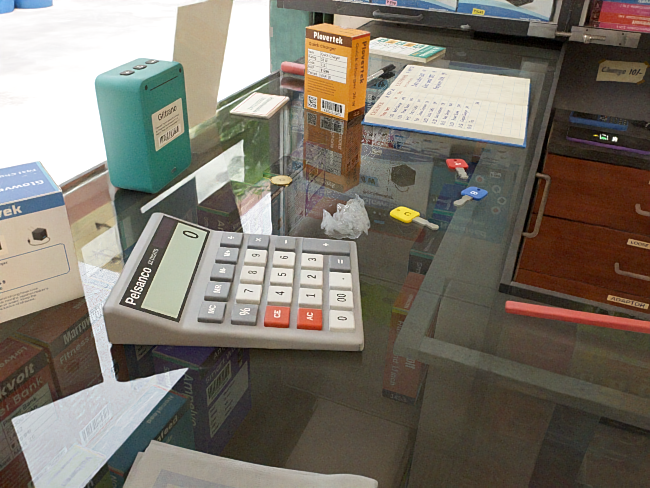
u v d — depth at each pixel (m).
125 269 0.418
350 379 0.380
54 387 0.364
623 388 0.383
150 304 0.395
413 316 0.439
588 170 1.225
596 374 0.393
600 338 0.425
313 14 1.496
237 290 0.425
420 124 0.774
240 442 0.334
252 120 0.791
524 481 0.319
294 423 0.347
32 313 0.425
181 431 0.339
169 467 0.311
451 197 0.613
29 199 0.387
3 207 0.380
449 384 0.380
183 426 0.342
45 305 0.428
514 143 0.748
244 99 0.866
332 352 0.401
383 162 0.685
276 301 0.418
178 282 0.425
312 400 0.363
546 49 1.229
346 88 0.782
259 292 0.425
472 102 0.861
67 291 0.434
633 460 0.334
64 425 0.339
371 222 0.561
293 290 0.437
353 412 0.356
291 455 0.328
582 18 1.187
